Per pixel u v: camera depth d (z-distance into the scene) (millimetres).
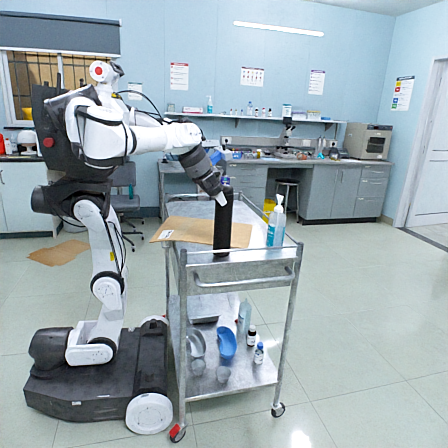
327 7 3615
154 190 3864
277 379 1320
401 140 3871
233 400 1483
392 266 2938
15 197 2951
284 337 1242
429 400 1516
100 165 704
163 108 3566
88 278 2484
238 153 3405
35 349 1329
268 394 1524
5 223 3008
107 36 3172
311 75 3846
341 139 4246
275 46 3628
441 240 3653
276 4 3474
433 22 3343
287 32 3606
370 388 1581
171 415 1279
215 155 964
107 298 1260
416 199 3911
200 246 1165
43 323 1941
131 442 1267
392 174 4039
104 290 1246
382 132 3803
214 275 1080
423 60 3502
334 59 3847
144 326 1671
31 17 2961
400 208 3949
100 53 3210
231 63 3576
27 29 2986
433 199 4049
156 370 1377
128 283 2445
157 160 3749
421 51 3520
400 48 3813
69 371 1395
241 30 3481
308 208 3795
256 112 3705
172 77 3473
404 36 3743
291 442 1297
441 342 1932
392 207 4060
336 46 3798
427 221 4135
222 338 1560
